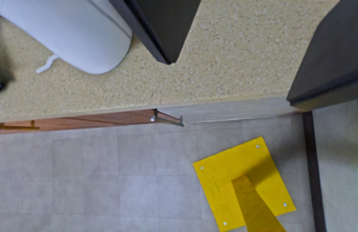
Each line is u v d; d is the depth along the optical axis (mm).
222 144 1123
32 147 1432
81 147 1337
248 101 444
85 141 1333
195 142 1159
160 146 1207
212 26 254
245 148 1081
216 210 1096
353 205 708
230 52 247
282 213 1019
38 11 171
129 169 1245
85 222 1295
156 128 1220
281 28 234
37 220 1382
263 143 1061
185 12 58
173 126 1196
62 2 177
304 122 1018
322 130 863
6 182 1464
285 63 231
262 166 1055
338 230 810
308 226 999
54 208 1357
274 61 234
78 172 1331
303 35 228
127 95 276
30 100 315
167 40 53
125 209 1235
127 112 609
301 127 1034
